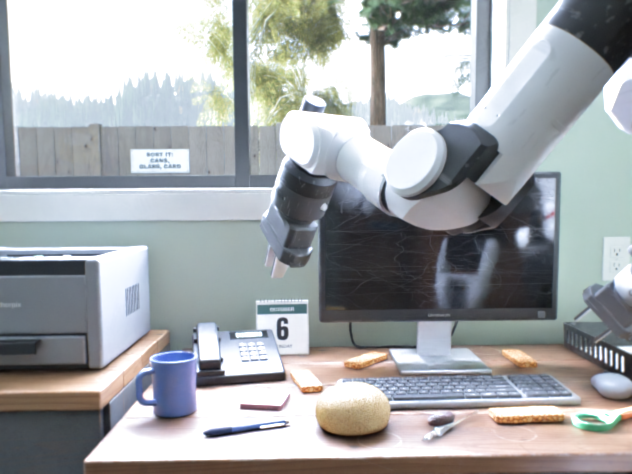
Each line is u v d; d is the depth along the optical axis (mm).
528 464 900
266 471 893
